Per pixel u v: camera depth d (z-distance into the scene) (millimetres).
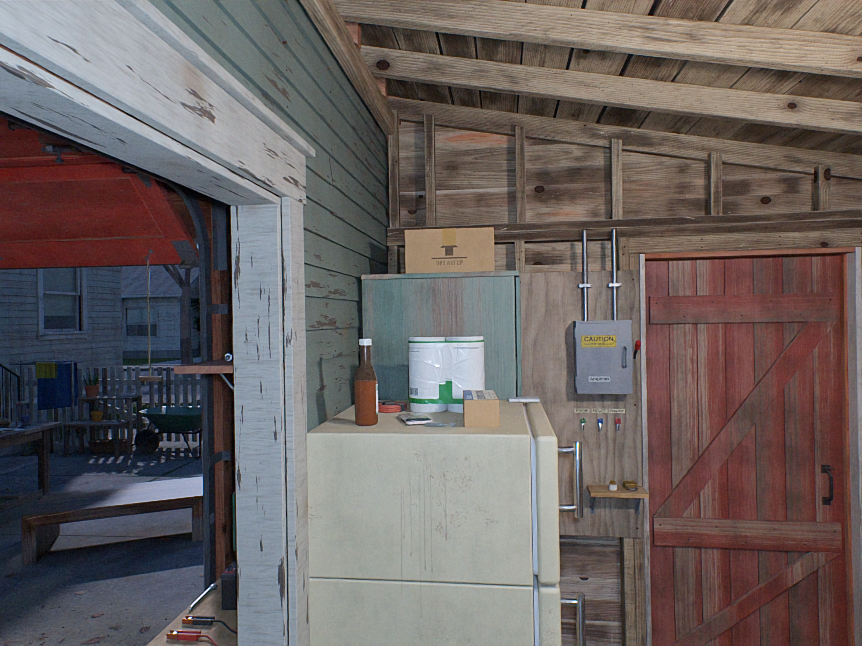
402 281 2043
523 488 1383
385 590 1427
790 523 2461
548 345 2497
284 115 1422
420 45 2069
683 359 2527
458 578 1405
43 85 665
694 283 2519
